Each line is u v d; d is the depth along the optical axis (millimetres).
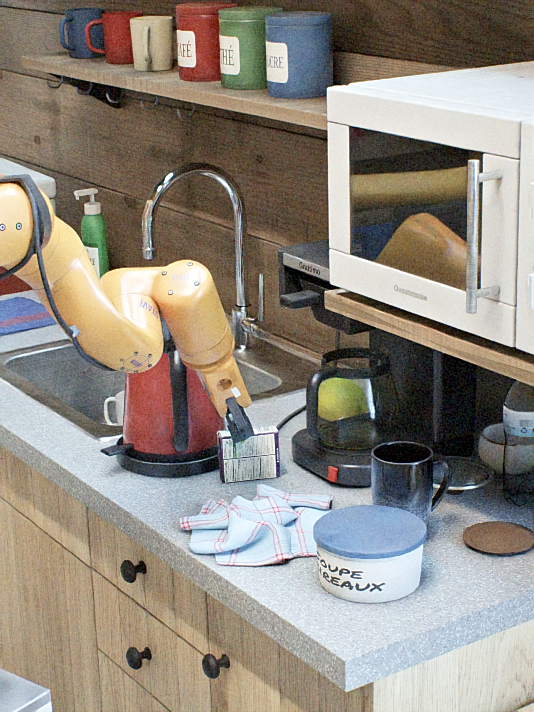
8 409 2444
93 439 2302
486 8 2108
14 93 3545
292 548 1894
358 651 1652
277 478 2133
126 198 3161
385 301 1801
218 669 1937
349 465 2076
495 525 1927
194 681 2056
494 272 1622
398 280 1771
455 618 1718
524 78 1830
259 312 2644
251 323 2662
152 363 1801
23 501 2471
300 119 2203
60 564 2388
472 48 2150
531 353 1598
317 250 2088
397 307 1786
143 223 2535
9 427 2363
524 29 2052
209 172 2573
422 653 1699
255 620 1789
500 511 2001
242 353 2689
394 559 1742
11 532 2548
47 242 1614
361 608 1748
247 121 2698
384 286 1797
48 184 3198
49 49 3332
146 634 2161
